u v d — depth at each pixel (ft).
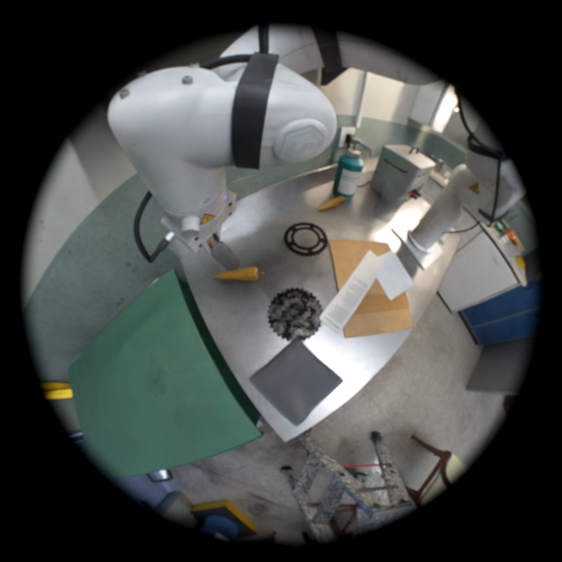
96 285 0.905
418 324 3.751
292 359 1.029
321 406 0.921
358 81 0.679
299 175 1.534
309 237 1.486
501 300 1.921
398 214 1.639
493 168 0.278
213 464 2.401
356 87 0.744
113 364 0.954
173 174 0.238
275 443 2.764
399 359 3.424
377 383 3.242
